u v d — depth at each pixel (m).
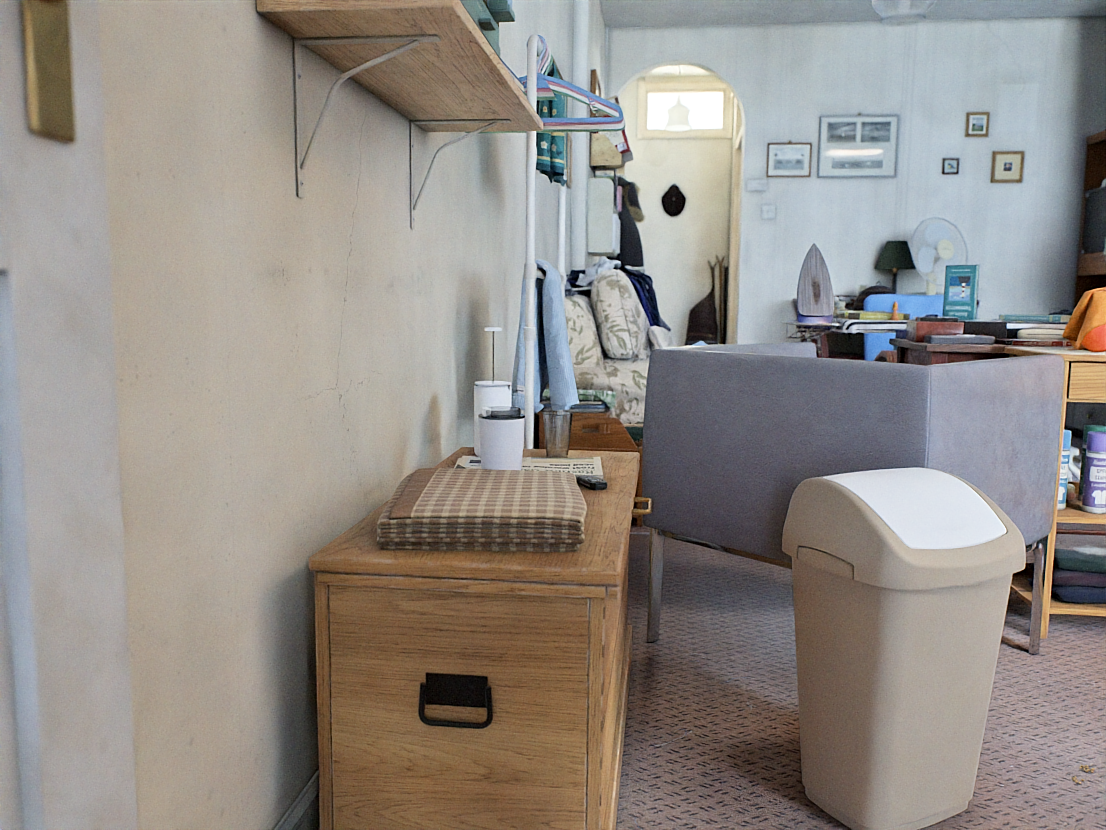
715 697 1.945
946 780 1.460
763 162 6.297
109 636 0.627
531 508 1.275
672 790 1.574
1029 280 6.178
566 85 2.135
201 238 1.056
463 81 1.543
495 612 1.214
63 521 0.572
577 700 1.215
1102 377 2.208
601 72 6.011
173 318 1.000
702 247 7.798
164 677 1.001
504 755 1.237
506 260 3.078
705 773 1.632
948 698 1.417
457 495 1.349
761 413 1.929
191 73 1.024
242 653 1.188
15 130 0.519
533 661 1.216
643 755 1.694
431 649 1.231
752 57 6.223
